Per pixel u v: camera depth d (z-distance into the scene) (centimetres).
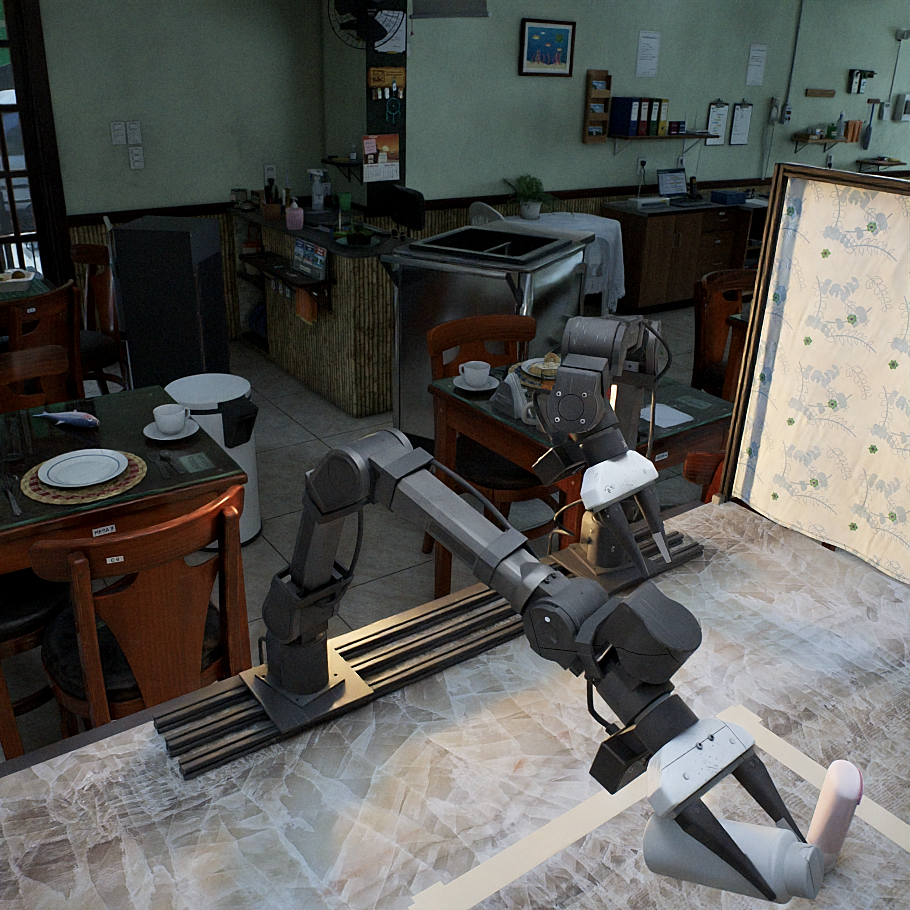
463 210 557.1
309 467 385.3
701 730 76.4
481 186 558.7
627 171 627.8
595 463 103.2
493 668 125.8
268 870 93.0
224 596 182.3
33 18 418.0
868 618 139.4
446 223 553.2
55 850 93.9
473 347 298.3
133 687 179.6
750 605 142.2
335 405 452.8
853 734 114.7
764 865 69.0
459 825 99.6
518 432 231.7
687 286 639.9
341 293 419.1
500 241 368.0
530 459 234.2
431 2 431.3
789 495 164.3
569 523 226.4
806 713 118.4
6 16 419.7
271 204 470.8
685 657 73.5
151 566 163.7
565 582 82.6
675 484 380.7
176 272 345.0
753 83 670.6
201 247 349.9
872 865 95.2
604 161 611.5
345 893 90.7
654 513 105.6
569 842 97.7
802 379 156.3
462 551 85.5
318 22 504.0
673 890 92.1
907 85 795.2
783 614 140.0
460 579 307.1
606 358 101.5
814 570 152.5
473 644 127.6
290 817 99.8
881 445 148.4
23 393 315.5
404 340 348.1
